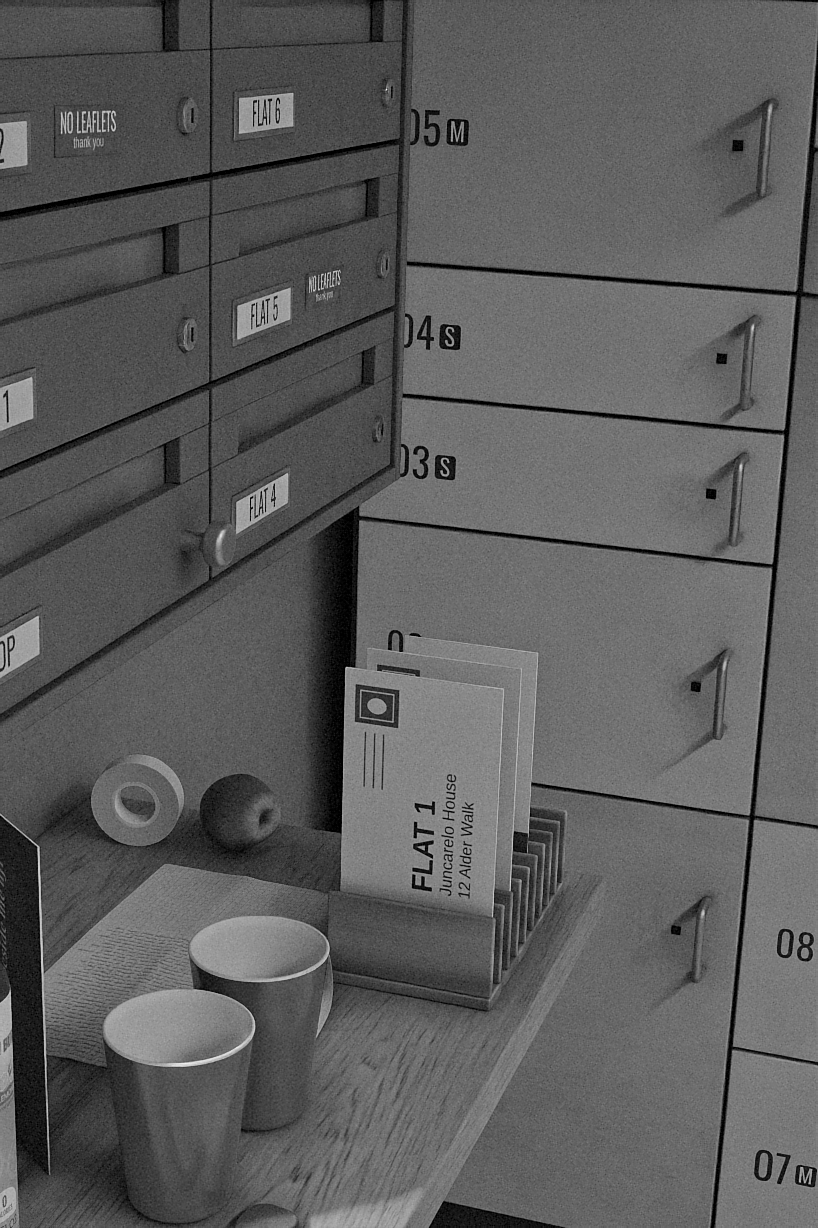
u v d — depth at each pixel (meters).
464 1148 1.226
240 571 1.225
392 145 1.410
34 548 0.998
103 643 1.063
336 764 2.319
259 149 1.180
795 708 1.997
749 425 1.928
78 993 1.360
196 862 1.570
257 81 1.164
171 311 1.092
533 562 2.041
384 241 1.417
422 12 1.916
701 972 2.094
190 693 1.879
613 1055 2.174
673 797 2.064
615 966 2.142
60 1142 1.185
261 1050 1.173
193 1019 1.141
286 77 1.205
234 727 1.997
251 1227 1.099
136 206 1.034
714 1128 2.159
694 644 2.010
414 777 1.335
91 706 1.679
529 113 1.910
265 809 1.566
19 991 1.142
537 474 2.012
